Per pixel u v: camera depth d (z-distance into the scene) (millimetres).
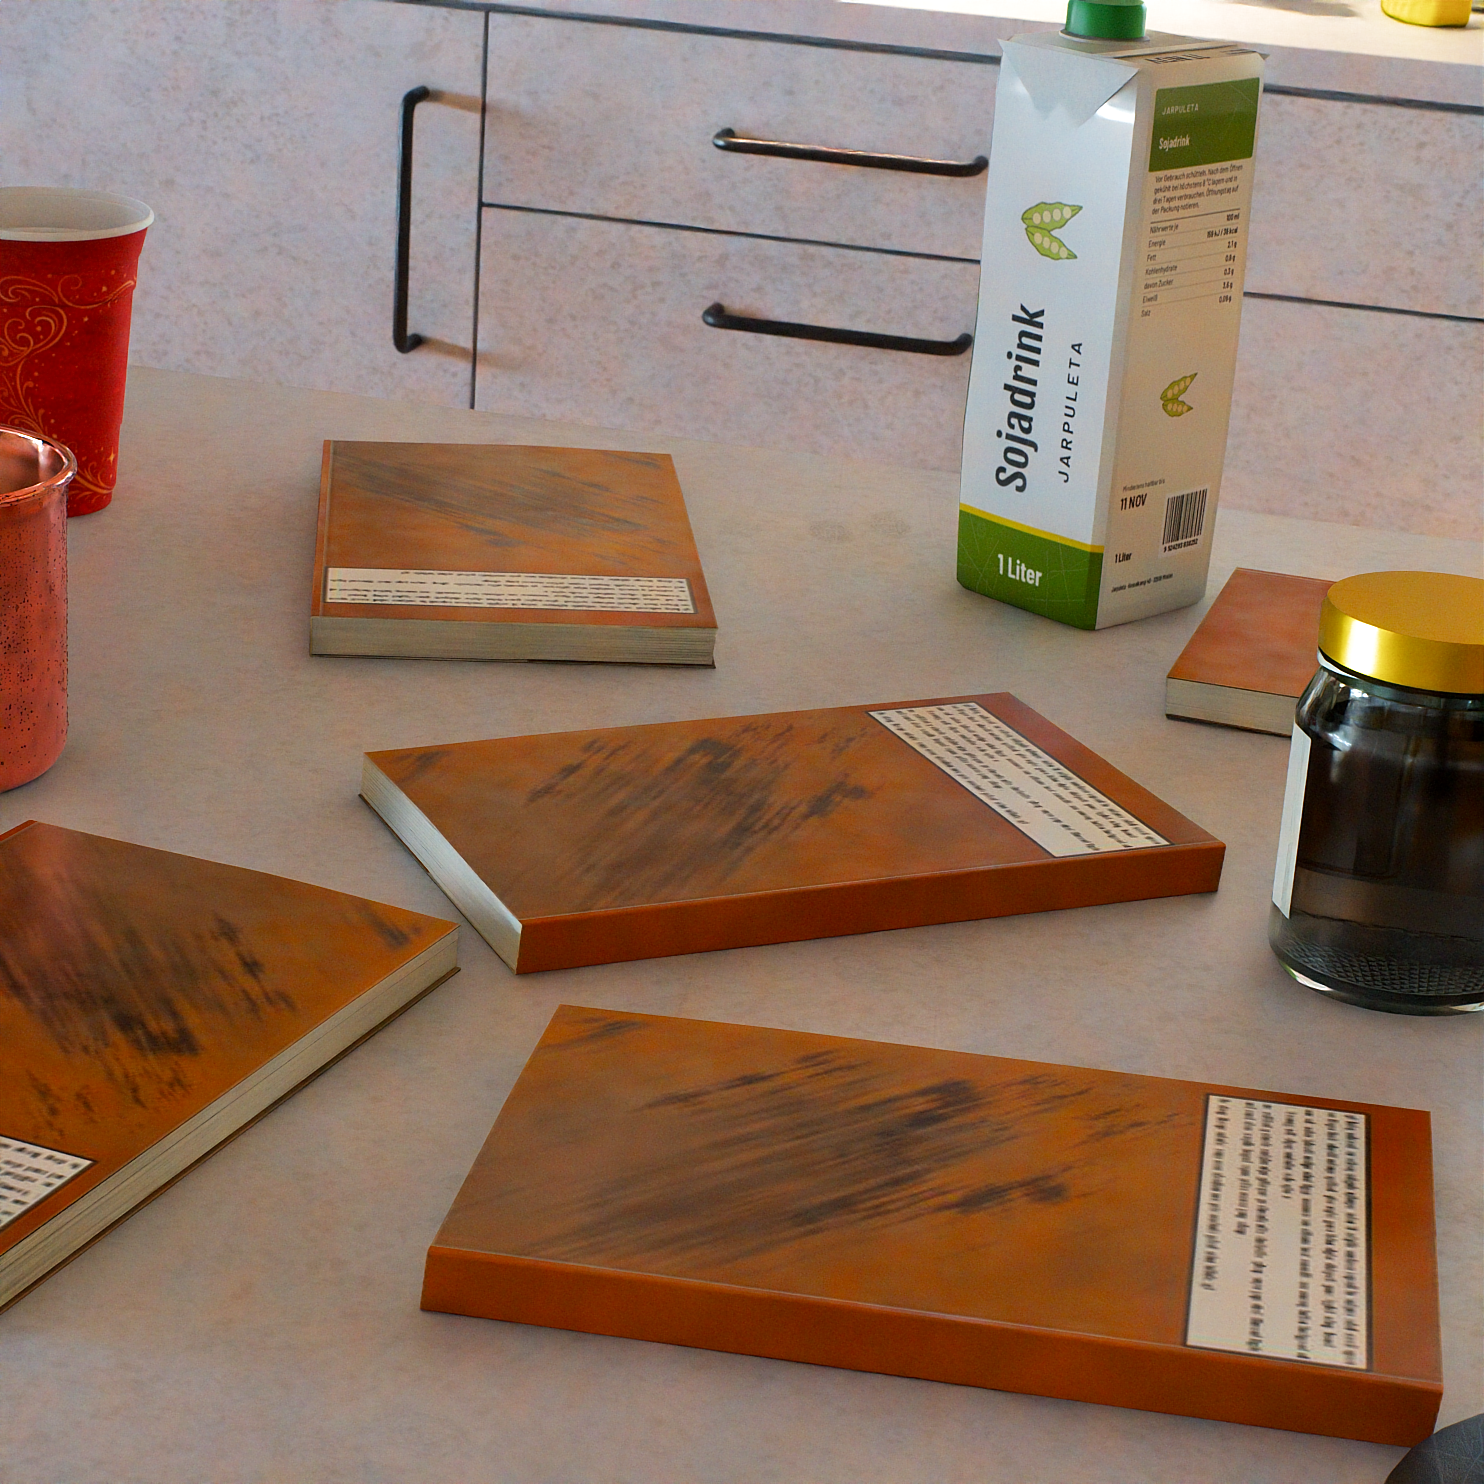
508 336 2801
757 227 2718
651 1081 833
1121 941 969
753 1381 735
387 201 2791
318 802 1029
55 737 1029
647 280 2756
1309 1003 937
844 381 2741
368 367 2841
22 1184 765
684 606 1179
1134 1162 809
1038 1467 710
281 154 2801
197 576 1224
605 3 2686
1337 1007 936
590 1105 818
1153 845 999
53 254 1228
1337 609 919
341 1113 840
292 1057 844
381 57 2753
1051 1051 898
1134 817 1019
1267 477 2678
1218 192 1200
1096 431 1201
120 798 1022
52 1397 712
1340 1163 815
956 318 2701
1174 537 1240
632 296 2763
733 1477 699
